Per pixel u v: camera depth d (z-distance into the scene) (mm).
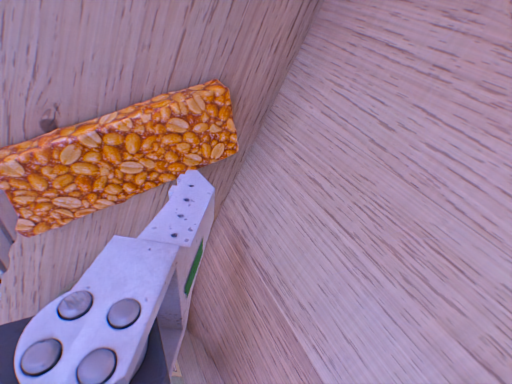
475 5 90
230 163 182
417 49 104
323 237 133
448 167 94
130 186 140
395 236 106
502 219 82
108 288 57
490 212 84
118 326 51
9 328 55
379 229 111
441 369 91
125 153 127
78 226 156
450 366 89
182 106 127
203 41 127
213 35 127
